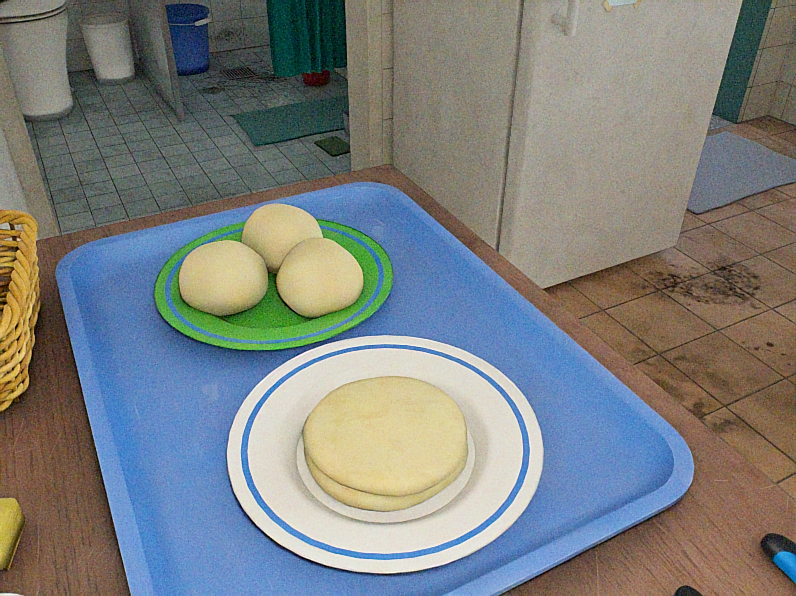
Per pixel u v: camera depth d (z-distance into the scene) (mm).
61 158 2575
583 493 416
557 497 414
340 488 397
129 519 375
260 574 372
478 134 1689
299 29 2880
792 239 2139
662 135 1741
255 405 450
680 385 1605
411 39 1852
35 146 2660
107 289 583
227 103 3037
